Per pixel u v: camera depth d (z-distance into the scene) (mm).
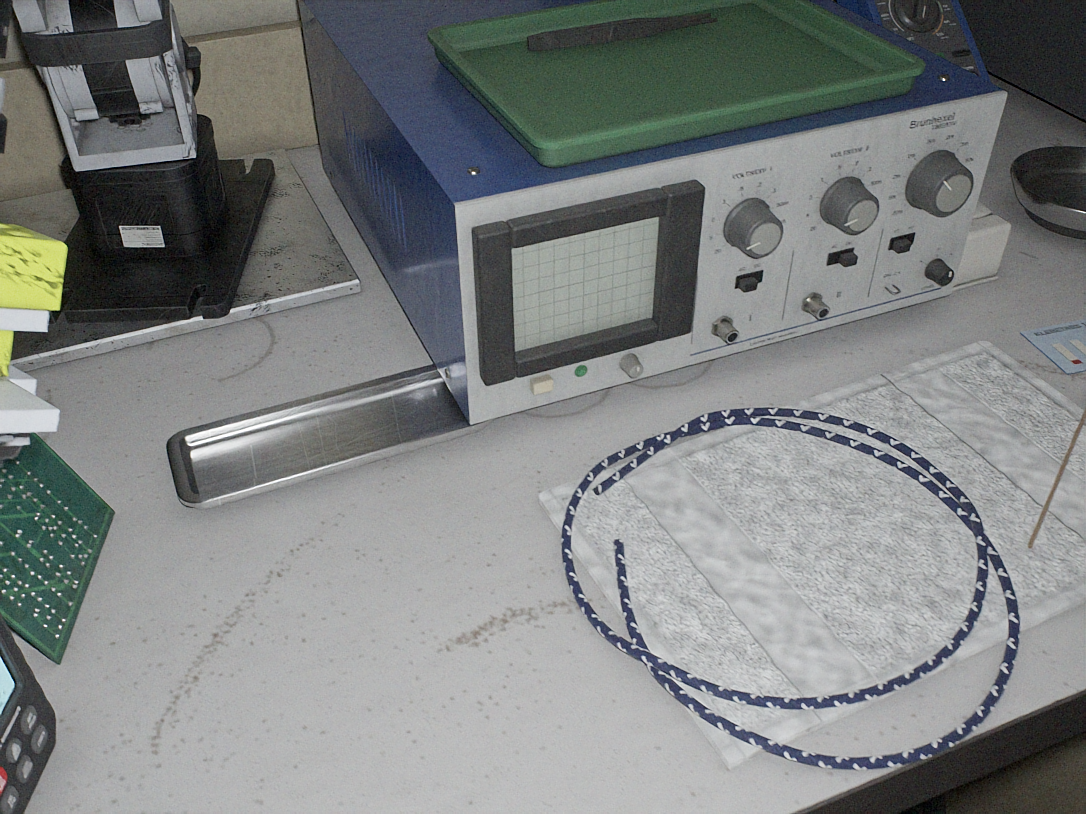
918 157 598
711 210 562
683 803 424
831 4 712
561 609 502
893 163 593
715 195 557
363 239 774
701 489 558
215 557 531
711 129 550
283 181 824
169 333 676
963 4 976
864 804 439
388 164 611
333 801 426
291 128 880
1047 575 509
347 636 491
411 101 596
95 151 673
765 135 555
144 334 670
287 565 526
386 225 660
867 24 681
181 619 500
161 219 701
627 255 556
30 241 297
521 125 527
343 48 661
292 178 828
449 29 636
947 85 603
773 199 574
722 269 590
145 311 672
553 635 490
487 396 578
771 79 603
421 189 552
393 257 665
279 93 859
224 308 676
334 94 710
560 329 568
